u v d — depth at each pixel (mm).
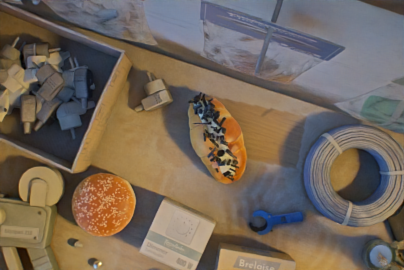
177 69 808
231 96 806
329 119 805
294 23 500
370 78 613
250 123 804
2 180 799
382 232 797
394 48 476
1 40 806
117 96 796
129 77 807
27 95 762
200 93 781
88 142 729
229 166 760
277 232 796
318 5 431
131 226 796
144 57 809
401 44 459
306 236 796
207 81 807
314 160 760
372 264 794
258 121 804
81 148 706
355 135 761
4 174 799
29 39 806
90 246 794
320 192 755
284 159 802
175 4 571
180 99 806
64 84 757
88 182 756
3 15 808
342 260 794
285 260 740
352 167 801
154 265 793
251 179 800
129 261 794
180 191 799
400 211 769
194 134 759
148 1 596
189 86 807
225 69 867
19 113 800
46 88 754
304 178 786
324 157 760
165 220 747
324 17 455
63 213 797
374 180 800
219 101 782
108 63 804
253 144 803
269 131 804
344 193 799
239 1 489
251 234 796
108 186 752
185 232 747
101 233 756
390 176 760
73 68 761
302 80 752
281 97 806
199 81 807
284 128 804
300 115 805
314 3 430
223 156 751
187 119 804
